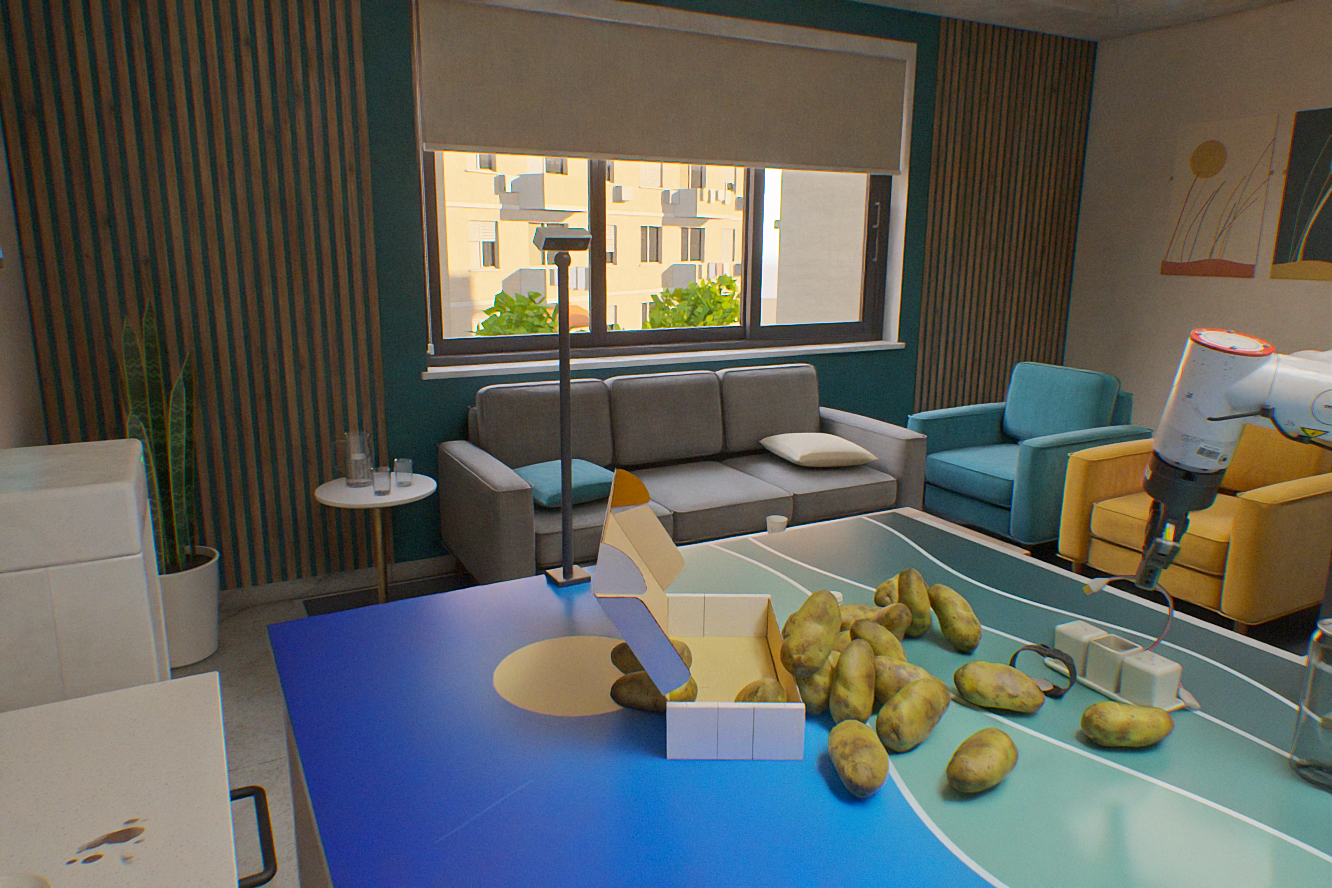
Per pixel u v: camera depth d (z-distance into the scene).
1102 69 5.173
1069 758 0.990
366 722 1.054
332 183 3.397
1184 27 4.738
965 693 1.091
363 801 0.905
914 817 0.886
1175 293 4.919
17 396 2.675
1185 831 0.868
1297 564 3.091
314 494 3.590
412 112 3.488
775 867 0.814
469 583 3.792
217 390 3.355
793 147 4.407
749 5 4.085
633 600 0.932
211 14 3.107
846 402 4.822
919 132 4.696
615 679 1.161
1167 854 0.835
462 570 3.819
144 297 3.179
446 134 3.615
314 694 1.118
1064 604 1.413
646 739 1.022
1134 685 1.095
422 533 3.843
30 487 1.126
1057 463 3.802
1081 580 1.523
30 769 0.921
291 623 1.324
